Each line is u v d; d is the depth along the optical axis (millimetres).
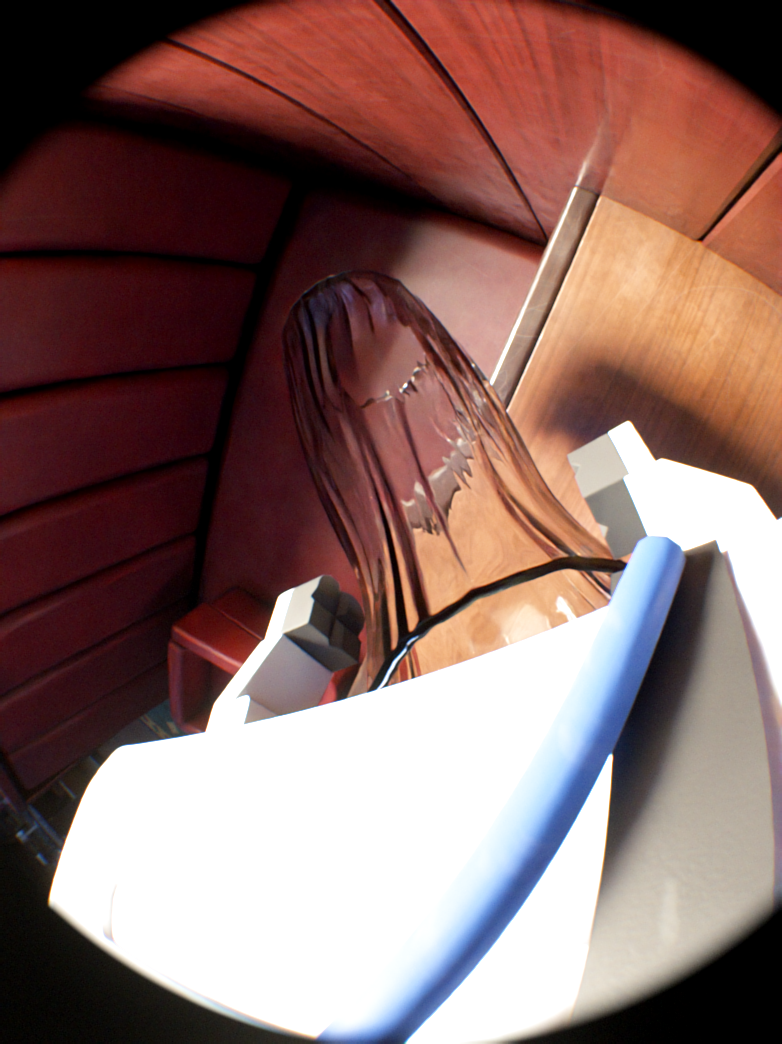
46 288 351
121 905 56
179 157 391
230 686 102
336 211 595
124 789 81
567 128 165
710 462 276
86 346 445
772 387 244
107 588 670
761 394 249
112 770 89
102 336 459
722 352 252
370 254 601
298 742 64
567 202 256
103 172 322
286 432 735
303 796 56
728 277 233
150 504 687
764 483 264
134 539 687
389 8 96
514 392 314
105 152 306
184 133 370
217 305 601
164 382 597
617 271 261
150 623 825
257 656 106
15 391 398
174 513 751
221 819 60
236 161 466
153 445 635
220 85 204
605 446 87
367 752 56
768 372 242
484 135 223
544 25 83
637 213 242
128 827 70
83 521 568
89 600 639
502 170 284
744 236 176
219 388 702
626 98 112
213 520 855
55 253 358
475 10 86
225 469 804
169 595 839
